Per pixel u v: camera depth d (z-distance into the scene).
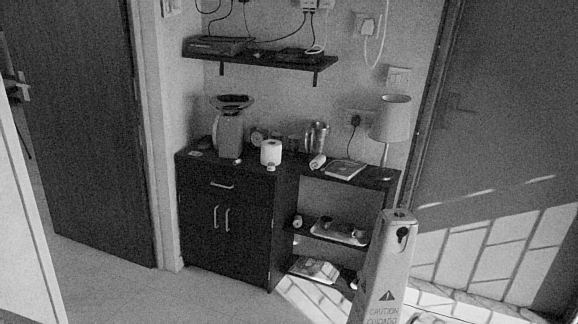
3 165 1.779
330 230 2.644
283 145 2.642
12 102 5.962
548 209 2.233
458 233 2.507
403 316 2.669
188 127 2.702
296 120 2.527
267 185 2.443
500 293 2.563
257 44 2.418
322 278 2.753
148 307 2.813
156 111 2.452
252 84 2.545
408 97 2.140
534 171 2.180
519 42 1.963
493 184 2.296
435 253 2.629
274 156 2.444
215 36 2.407
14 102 5.959
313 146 2.431
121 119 2.553
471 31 2.025
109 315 2.771
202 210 2.757
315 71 2.133
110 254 3.260
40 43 2.582
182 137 2.684
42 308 2.179
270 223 2.560
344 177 2.320
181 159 2.634
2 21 2.649
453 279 2.657
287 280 2.961
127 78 2.388
